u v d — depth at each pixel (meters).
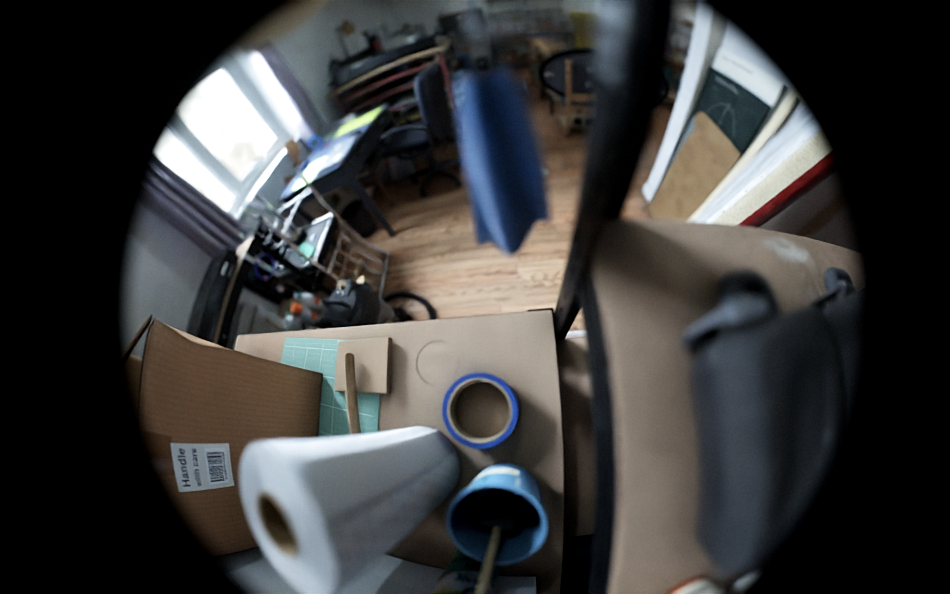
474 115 0.079
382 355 0.322
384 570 0.176
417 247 1.580
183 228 0.411
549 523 0.219
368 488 0.110
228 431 0.143
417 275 1.489
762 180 0.207
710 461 0.073
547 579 0.181
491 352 0.315
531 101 2.308
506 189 0.121
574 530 0.333
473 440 0.255
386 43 1.667
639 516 0.082
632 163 0.107
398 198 1.848
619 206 0.142
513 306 1.304
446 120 1.276
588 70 1.202
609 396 0.124
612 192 0.131
